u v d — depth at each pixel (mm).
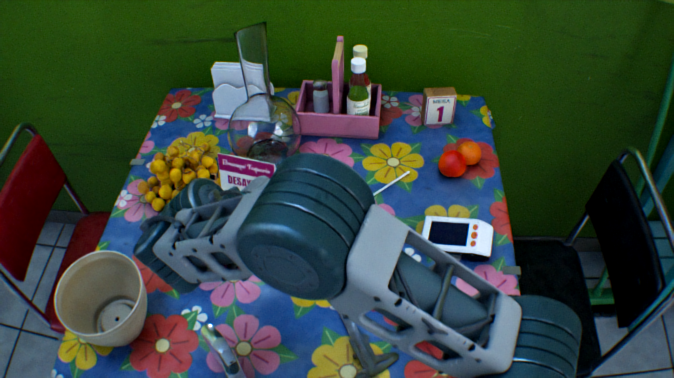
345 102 1182
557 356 418
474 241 870
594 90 1248
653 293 790
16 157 1659
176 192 967
